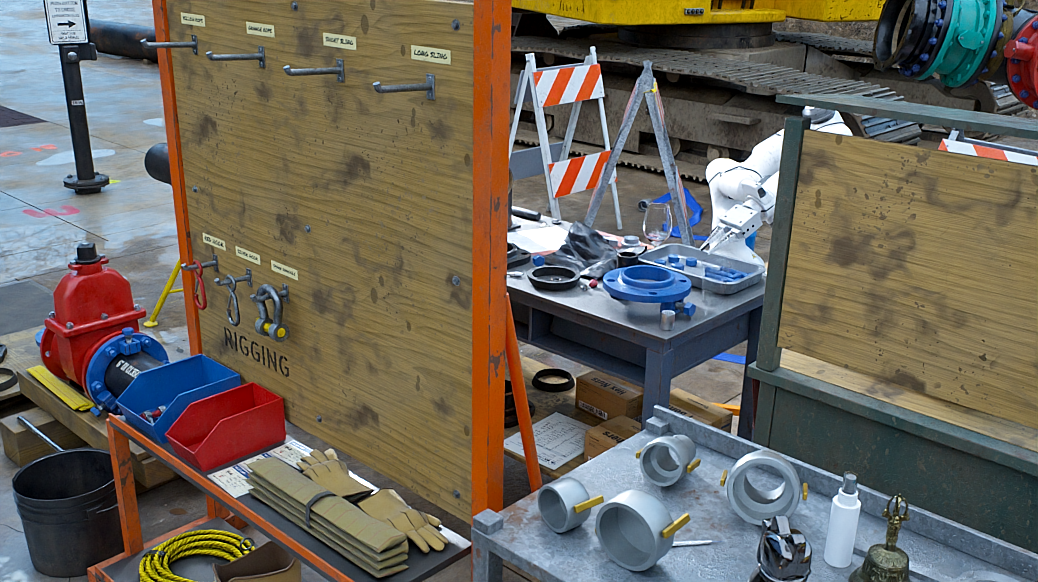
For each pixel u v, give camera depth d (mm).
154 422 2619
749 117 7169
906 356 1973
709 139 7476
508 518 1591
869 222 1954
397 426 2264
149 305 4868
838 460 2168
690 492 1677
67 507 2766
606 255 2938
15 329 4517
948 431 1951
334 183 2191
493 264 1903
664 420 1877
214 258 2637
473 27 1783
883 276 1963
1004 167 1757
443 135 1910
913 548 1539
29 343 4099
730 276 2778
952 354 1908
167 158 4295
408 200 2032
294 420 2575
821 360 2256
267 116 2303
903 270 1932
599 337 2722
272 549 2537
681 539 1547
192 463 2461
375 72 2000
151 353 3375
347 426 2408
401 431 2258
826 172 1989
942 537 1549
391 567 2061
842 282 2027
